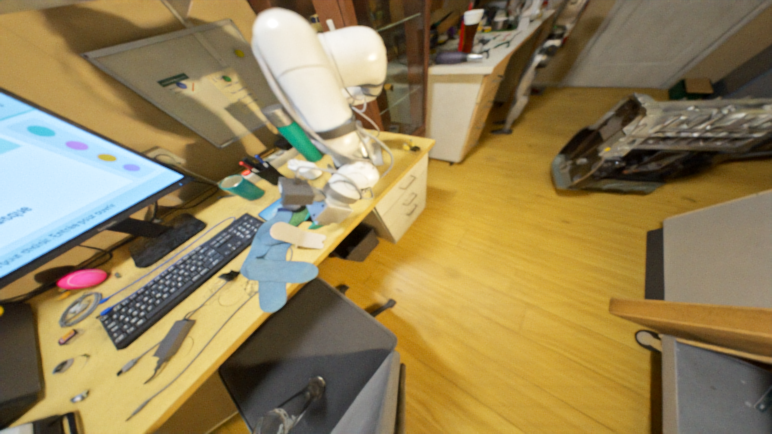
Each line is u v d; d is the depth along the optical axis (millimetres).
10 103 302
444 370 787
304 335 581
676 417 534
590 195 1203
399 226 981
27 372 361
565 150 1202
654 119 700
